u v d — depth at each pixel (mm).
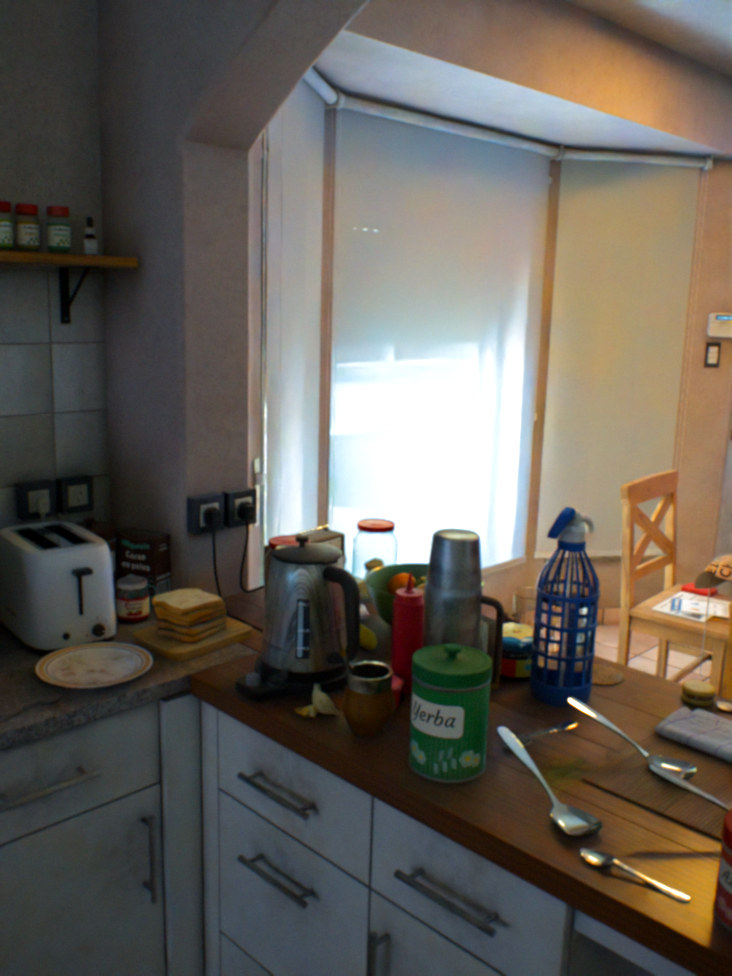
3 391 1863
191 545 1900
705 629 3017
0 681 1518
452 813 1165
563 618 1448
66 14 1826
